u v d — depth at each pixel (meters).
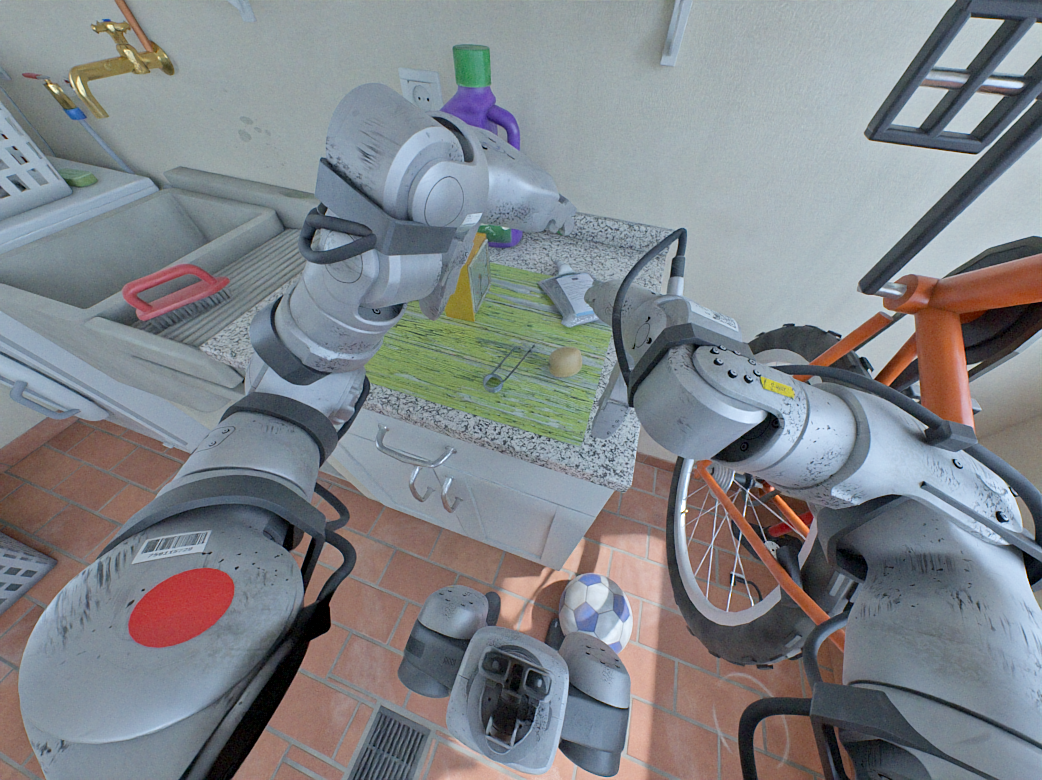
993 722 0.109
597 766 0.385
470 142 0.172
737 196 0.589
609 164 0.614
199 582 0.121
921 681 0.122
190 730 0.102
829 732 0.147
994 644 0.120
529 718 0.322
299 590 0.141
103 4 0.684
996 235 0.520
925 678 0.122
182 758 0.098
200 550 0.130
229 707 0.109
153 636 0.107
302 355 0.213
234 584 0.125
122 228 0.857
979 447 0.150
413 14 0.541
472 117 0.526
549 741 0.349
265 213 0.866
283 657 0.126
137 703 0.097
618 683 0.427
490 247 0.689
